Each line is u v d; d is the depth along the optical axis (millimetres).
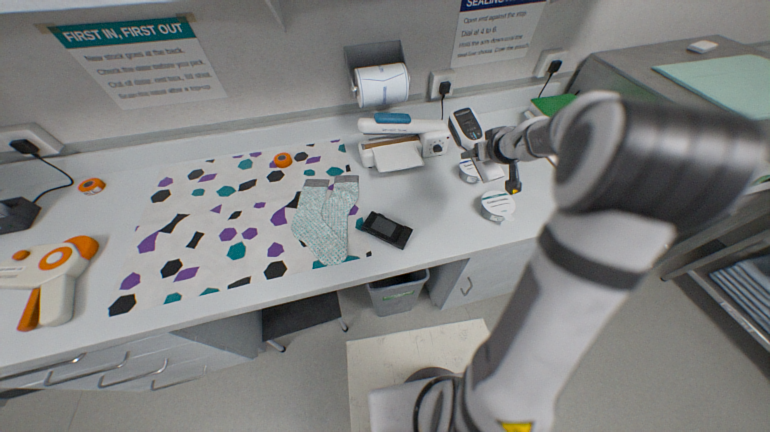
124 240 739
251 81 809
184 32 677
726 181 118
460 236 736
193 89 784
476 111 1080
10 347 578
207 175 888
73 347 577
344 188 834
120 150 850
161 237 742
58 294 613
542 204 802
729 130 120
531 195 824
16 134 735
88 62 679
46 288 622
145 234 749
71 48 651
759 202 886
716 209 123
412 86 954
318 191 827
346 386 1278
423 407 344
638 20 973
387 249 713
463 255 712
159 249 719
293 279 664
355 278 664
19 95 702
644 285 1569
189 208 804
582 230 152
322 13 719
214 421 1204
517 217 774
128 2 416
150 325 602
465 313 1479
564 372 183
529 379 191
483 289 1253
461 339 603
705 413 1209
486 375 216
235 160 933
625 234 141
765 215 1437
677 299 1518
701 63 907
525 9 839
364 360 579
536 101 971
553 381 186
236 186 858
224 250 715
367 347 595
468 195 827
